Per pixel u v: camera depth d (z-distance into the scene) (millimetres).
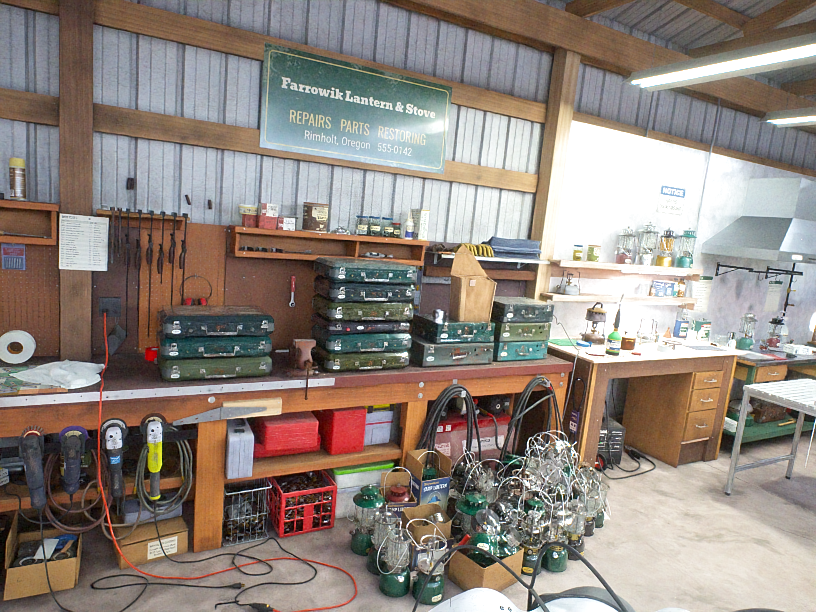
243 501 3140
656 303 4912
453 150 4001
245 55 3171
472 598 569
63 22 2634
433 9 3668
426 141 3820
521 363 3813
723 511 3946
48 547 2647
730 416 5309
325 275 3124
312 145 3448
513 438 3844
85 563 2750
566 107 4176
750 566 3289
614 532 3522
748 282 5789
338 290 3064
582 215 4494
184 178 3172
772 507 4082
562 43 4002
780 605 2951
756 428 5236
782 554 3455
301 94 3359
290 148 3387
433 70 3810
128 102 2973
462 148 4018
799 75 5560
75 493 2624
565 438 4118
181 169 3159
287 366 3198
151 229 2873
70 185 2767
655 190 4853
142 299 3129
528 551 2990
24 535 2714
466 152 4036
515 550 2880
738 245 5020
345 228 3697
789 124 4300
